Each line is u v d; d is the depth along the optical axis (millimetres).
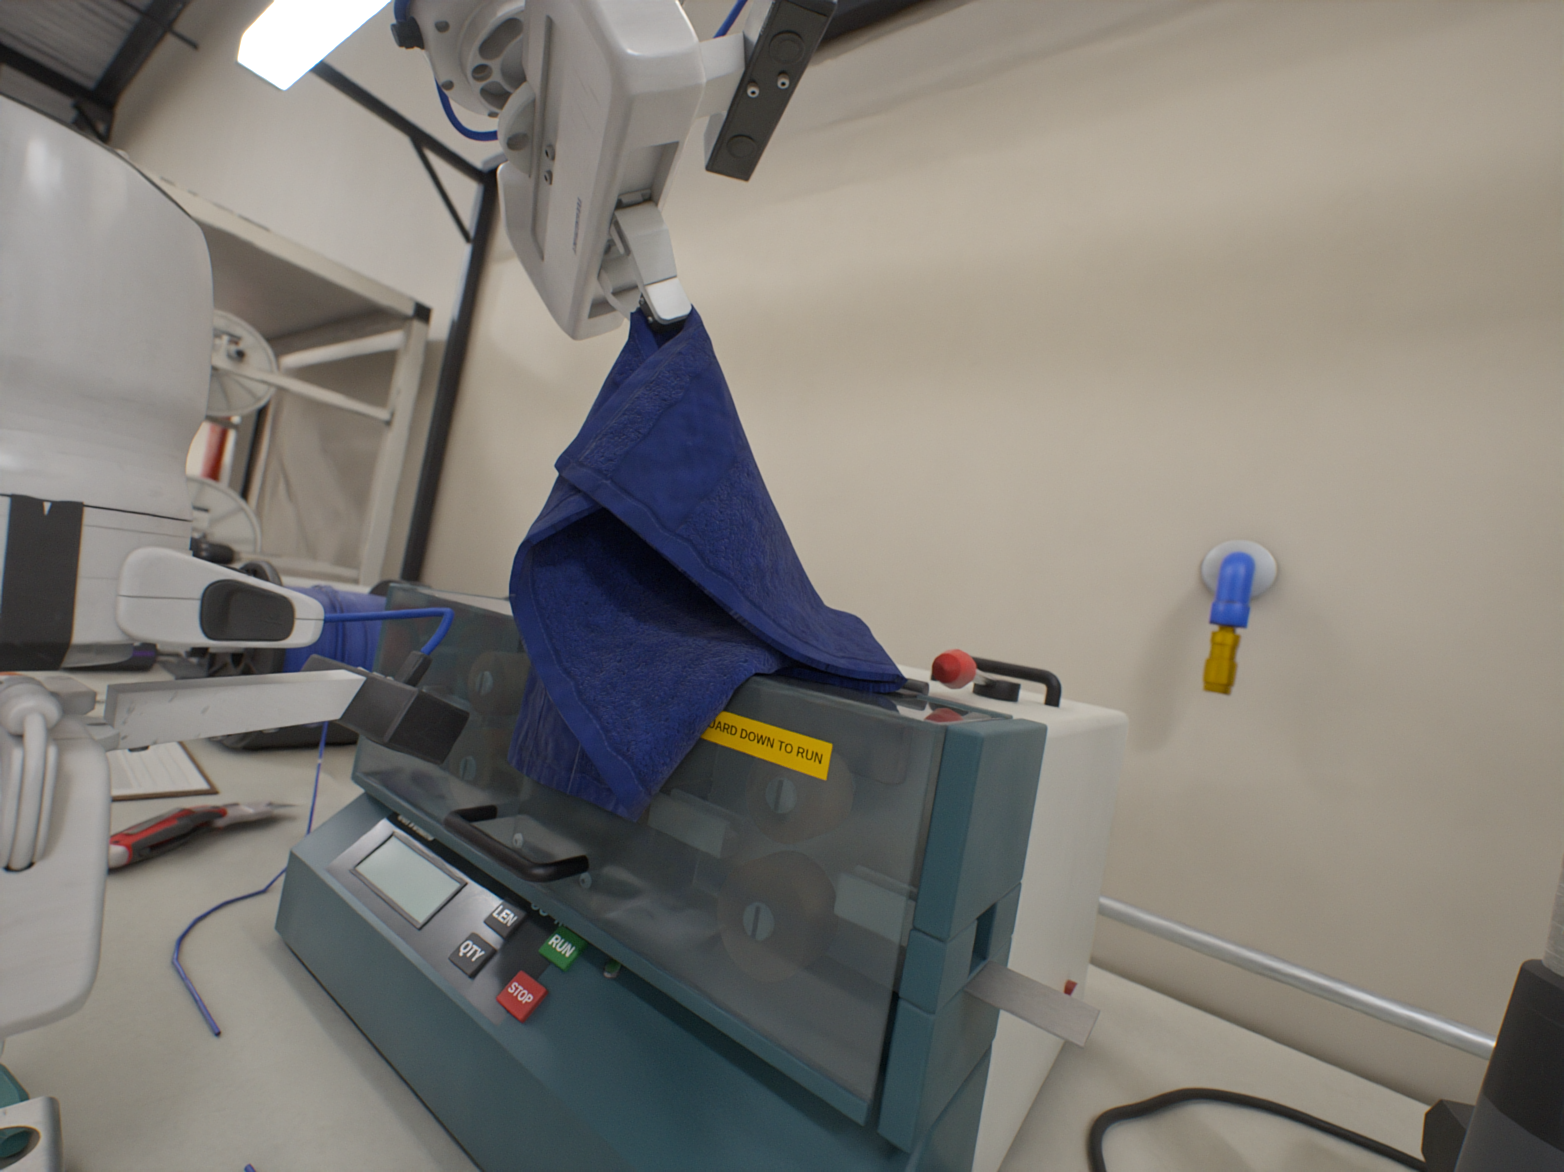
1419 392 591
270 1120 312
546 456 1326
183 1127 300
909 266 906
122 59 4610
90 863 186
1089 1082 452
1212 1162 396
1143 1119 424
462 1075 314
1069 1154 382
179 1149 290
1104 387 743
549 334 1374
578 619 300
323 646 585
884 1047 280
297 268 1372
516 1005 312
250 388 1424
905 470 870
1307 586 619
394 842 429
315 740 849
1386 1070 549
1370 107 637
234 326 1390
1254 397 661
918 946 230
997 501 795
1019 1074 353
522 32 296
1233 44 712
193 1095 318
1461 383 576
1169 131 738
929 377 867
